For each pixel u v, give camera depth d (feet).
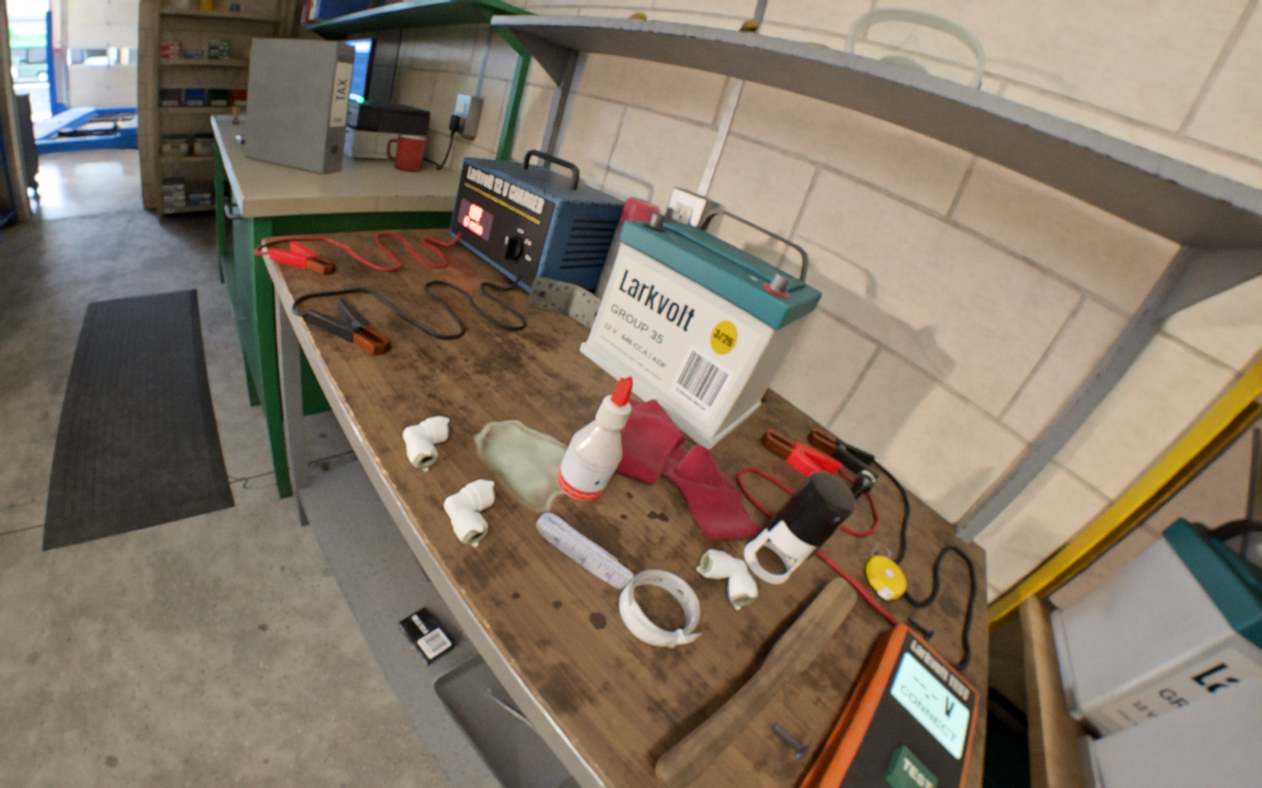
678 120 2.378
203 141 8.716
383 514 3.543
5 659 1.822
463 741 2.111
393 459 1.275
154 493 3.522
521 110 3.441
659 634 0.871
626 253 1.788
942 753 0.524
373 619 2.723
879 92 1.144
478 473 1.301
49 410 3.858
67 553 2.708
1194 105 0.548
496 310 2.252
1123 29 0.655
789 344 1.690
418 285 2.315
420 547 1.087
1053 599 1.008
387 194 3.044
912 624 0.950
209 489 3.777
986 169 1.184
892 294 1.618
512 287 2.464
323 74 2.857
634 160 2.691
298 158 3.235
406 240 2.859
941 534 1.329
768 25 1.800
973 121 0.900
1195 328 0.640
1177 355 0.690
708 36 1.448
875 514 1.382
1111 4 0.659
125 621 2.480
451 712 2.256
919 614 0.983
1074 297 0.977
